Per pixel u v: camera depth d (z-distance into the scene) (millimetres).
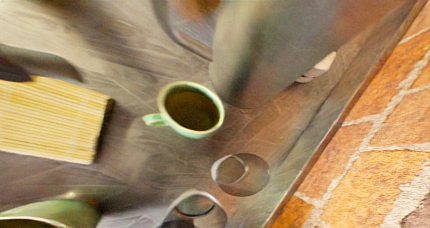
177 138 199
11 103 127
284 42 96
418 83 176
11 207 153
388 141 168
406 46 221
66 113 143
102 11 138
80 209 149
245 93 172
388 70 224
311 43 94
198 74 186
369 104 219
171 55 169
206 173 233
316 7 73
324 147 239
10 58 62
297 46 98
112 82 155
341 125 243
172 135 196
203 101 174
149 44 158
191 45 140
